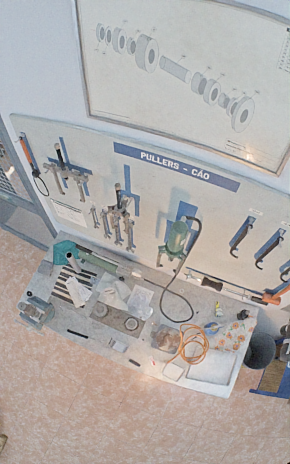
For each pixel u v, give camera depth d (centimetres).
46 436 159.4
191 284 157.8
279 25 32.2
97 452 154.2
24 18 50.0
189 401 185.1
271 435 153.0
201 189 82.0
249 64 43.5
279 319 154.6
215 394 119.8
